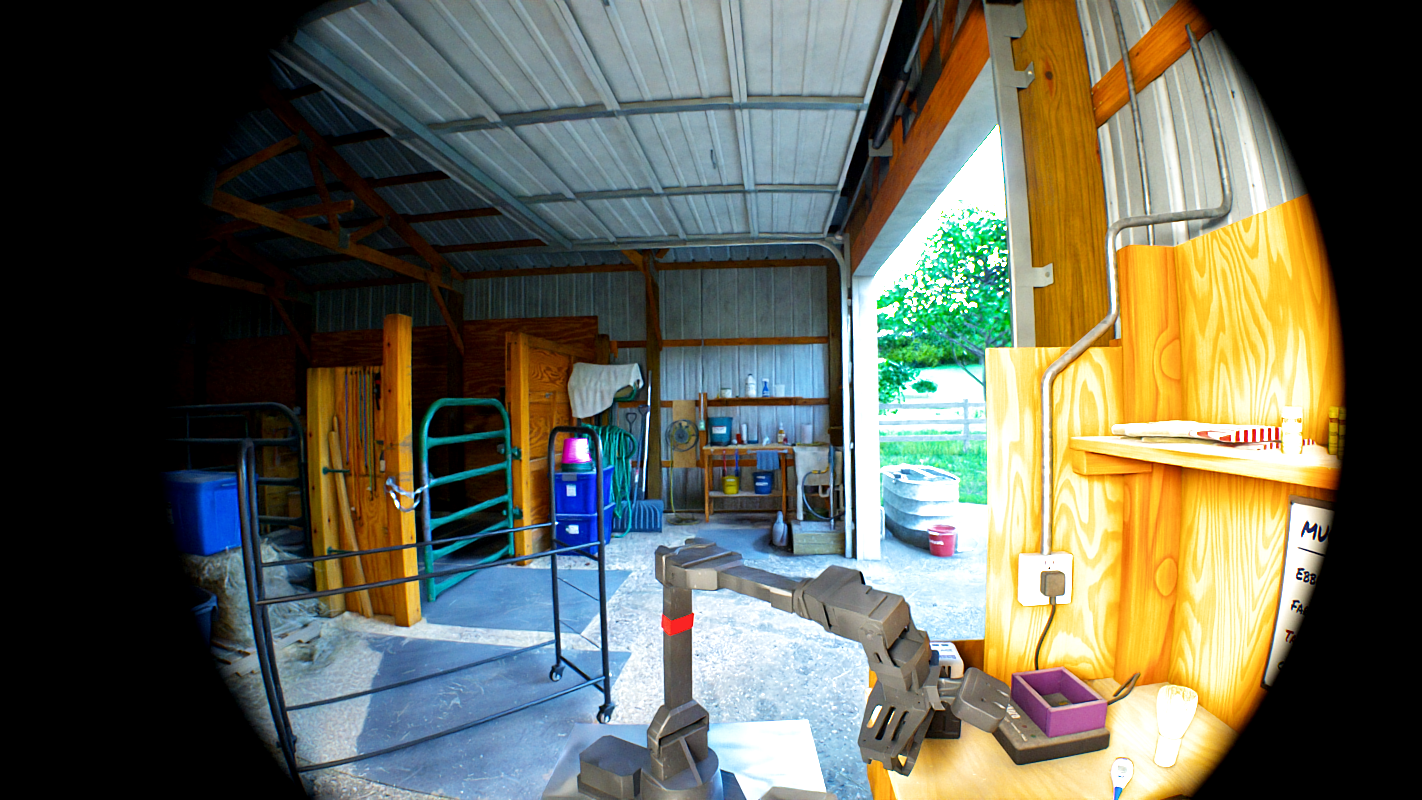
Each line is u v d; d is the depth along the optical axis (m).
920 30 1.846
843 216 5.577
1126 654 0.800
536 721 2.090
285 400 6.634
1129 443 0.663
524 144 2.688
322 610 2.992
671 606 0.756
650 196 3.482
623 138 2.756
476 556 4.539
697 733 0.783
